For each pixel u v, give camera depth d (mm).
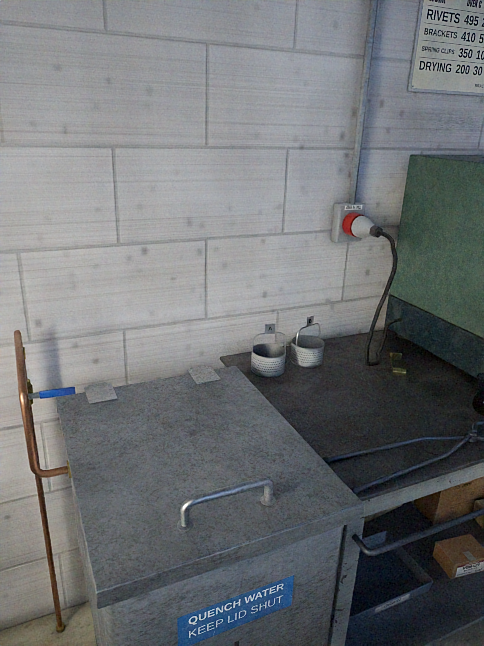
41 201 1120
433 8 1340
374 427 1111
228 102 1212
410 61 1375
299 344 1429
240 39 1172
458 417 1161
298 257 1451
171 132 1183
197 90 1173
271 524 772
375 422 1130
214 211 1296
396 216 1545
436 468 987
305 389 1257
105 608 711
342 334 1625
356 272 1558
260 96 1239
